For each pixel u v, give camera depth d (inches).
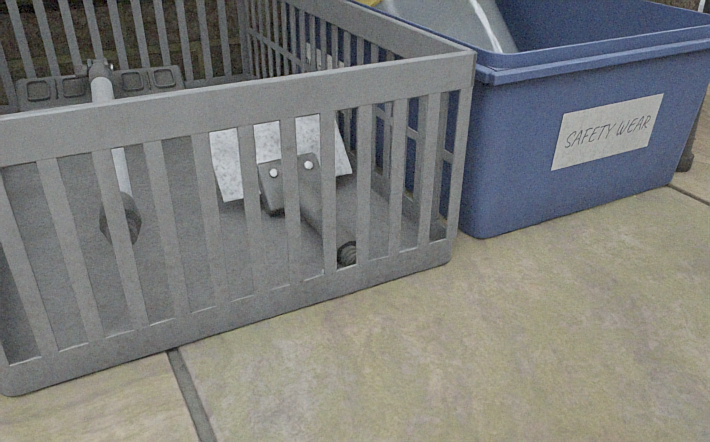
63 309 19.97
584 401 17.14
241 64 40.11
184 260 22.53
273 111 16.54
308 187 24.51
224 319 19.06
